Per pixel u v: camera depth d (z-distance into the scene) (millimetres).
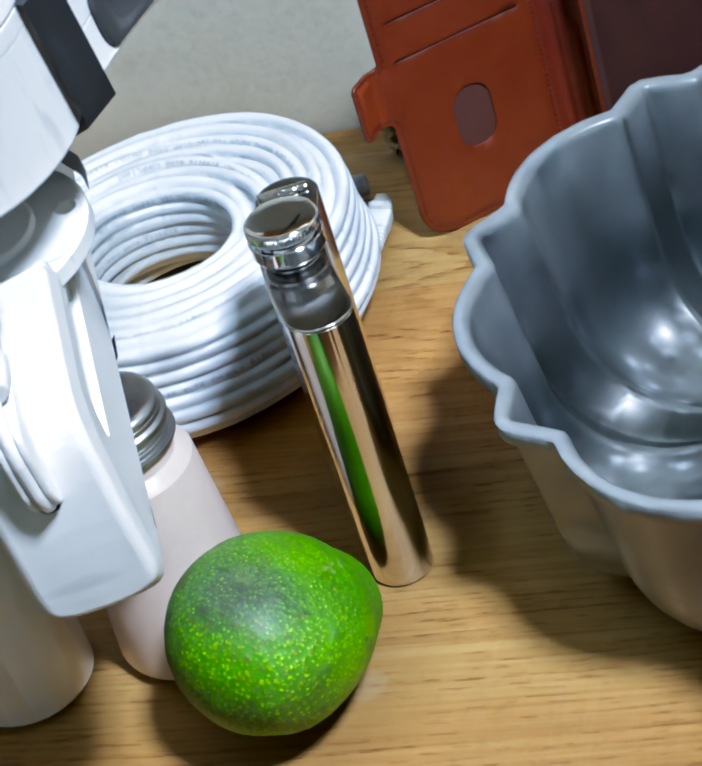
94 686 691
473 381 769
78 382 520
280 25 915
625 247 731
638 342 736
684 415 709
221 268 776
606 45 814
